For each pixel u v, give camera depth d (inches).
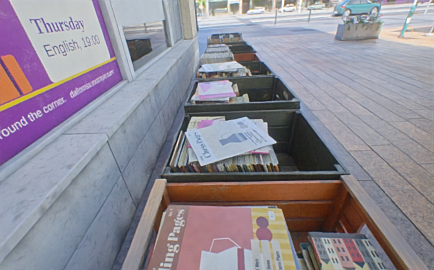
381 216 17.34
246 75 53.31
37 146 33.15
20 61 32.23
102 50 54.50
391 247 15.32
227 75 54.12
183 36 162.68
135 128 51.37
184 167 25.19
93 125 40.79
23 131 32.33
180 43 146.51
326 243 17.14
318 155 28.78
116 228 41.13
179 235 16.22
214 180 23.76
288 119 37.24
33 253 23.42
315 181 21.98
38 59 35.40
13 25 31.33
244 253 14.69
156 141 67.01
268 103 36.83
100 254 35.71
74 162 30.43
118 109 47.16
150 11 93.03
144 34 108.81
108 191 38.72
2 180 27.79
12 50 31.06
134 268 15.04
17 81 31.65
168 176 23.81
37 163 30.83
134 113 51.09
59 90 39.72
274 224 16.50
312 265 17.75
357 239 17.25
